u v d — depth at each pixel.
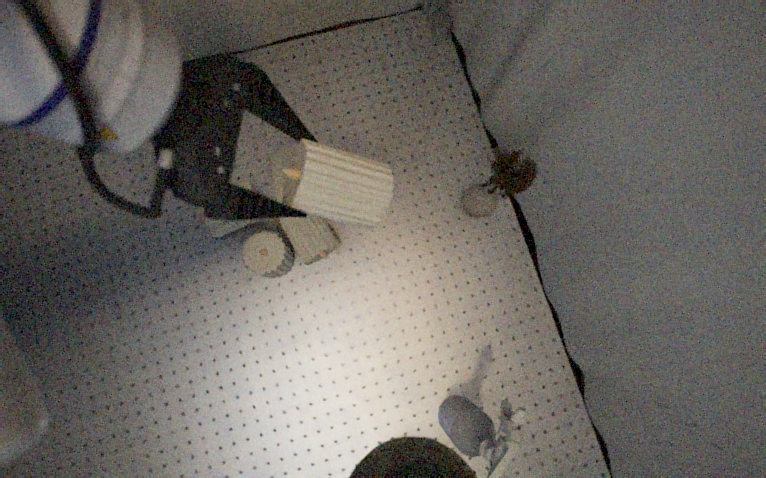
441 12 0.894
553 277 0.795
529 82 0.690
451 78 0.909
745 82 0.367
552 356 0.818
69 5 0.198
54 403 0.765
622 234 0.578
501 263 0.845
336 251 0.835
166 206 0.835
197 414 0.773
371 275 0.830
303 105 0.884
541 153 0.712
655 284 0.534
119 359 0.783
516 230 0.858
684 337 0.517
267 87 0.385
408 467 0.750
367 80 0.900
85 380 0.774
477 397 0.799
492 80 0.824
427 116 0.892
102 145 0.255
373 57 0.909
